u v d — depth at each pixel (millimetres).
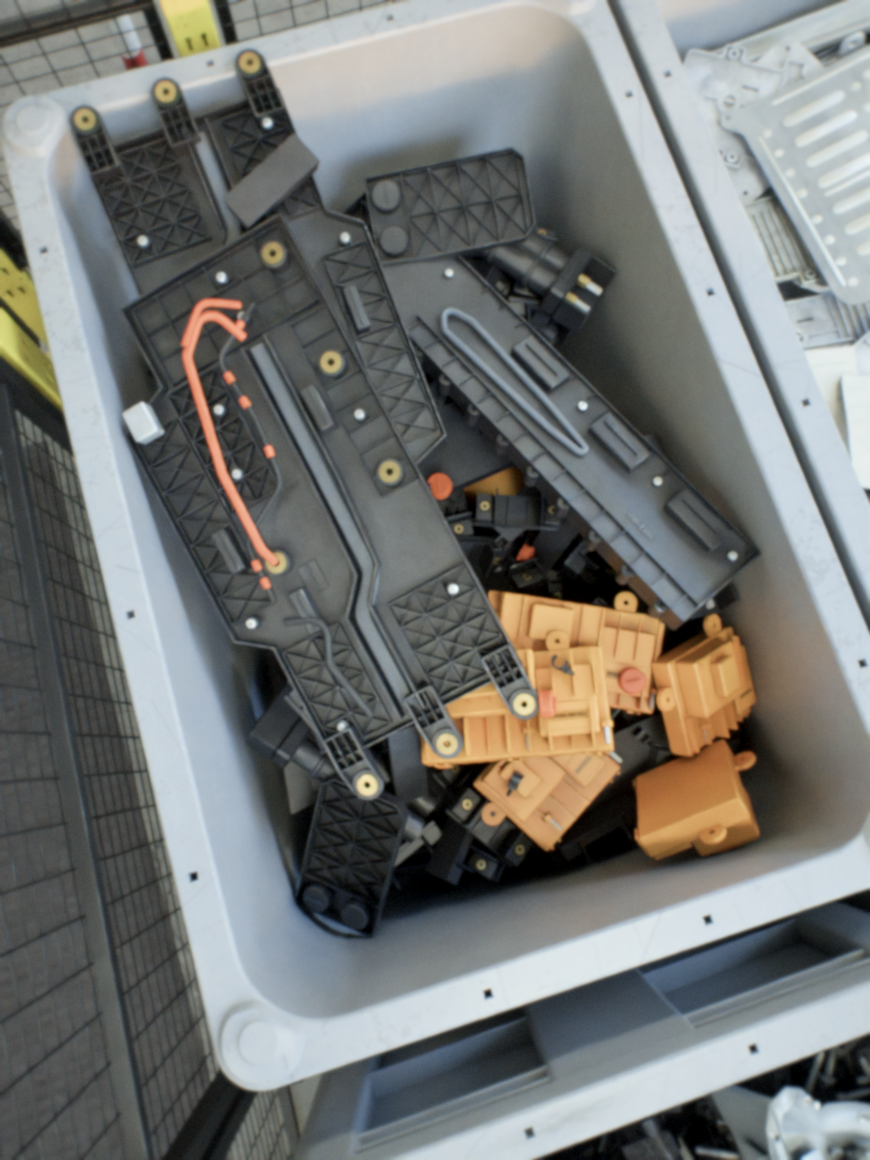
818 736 1001
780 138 1194
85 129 1024
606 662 1089
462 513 1181
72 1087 1530
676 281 1017
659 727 1161
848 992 840
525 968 842
